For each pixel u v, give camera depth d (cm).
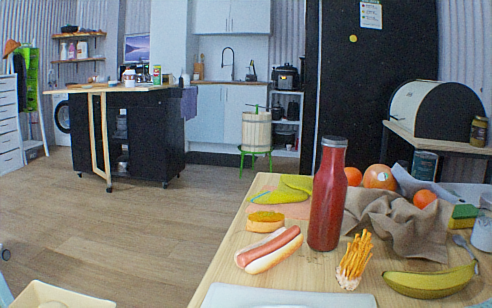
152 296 137.2
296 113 392.9
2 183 260.4
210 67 424.7
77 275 144.5
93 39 451.7
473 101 79.4
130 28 434.8
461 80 102.9
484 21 77.3
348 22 127.1
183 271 160.1
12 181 268.8
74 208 225.0
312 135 142.8
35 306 37.9
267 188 74.9
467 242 46.3
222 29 378.8
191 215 228.4
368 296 35.5
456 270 33.1
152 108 257.9
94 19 443.2
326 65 134.0
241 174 310.9
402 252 45.4
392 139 135.3
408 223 47.0
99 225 202.7
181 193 269.3
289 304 35.1
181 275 156.4
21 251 155.3
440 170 118.6
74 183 278.2
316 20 129.9
